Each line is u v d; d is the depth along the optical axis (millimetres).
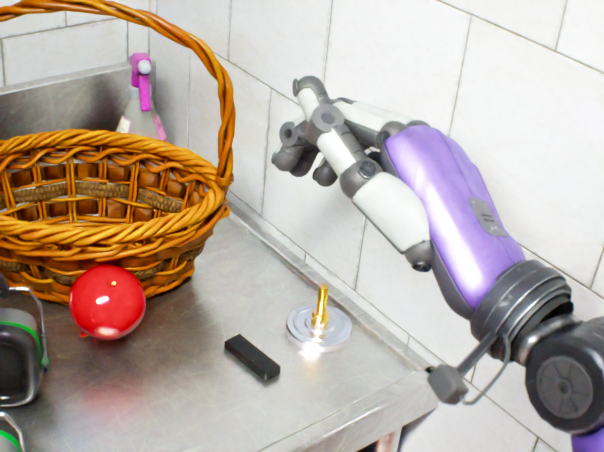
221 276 1129
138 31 1329
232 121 1001
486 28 800
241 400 937
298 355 1009
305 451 877
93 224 1179
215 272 1136
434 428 1033
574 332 642
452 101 863
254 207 1229
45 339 881
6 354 865
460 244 696
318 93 758
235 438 888
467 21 816
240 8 1120
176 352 994
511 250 722
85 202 1169
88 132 1146
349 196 740
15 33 1200
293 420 918
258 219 1229
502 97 808
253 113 1164
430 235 709
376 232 1020
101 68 1310
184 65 1280
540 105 774
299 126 809
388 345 1029
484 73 818
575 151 757
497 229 731
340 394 958
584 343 624
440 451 1036
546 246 815
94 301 922
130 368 964
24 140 1113
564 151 767
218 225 1233
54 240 937
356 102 821
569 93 745
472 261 692
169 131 1378
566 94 748
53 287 1018
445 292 708
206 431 892
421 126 761
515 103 797
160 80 1355
